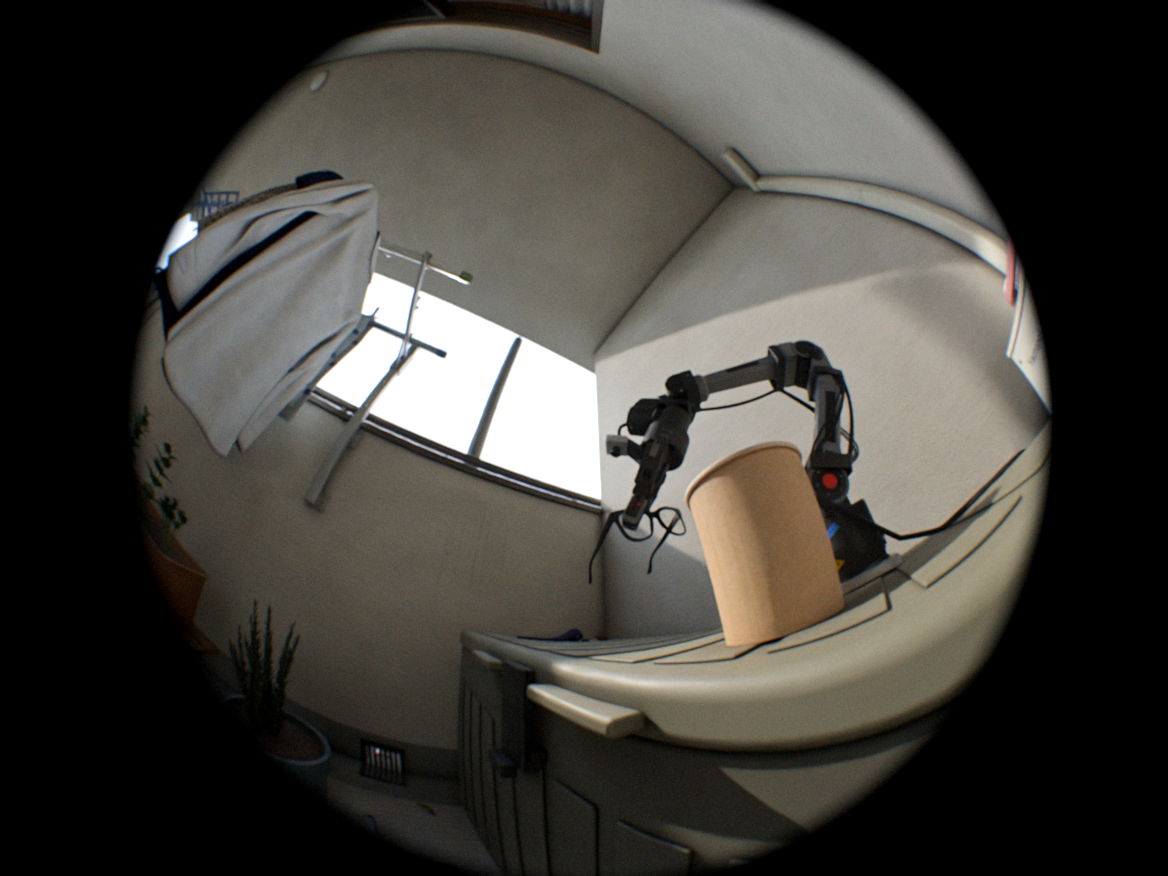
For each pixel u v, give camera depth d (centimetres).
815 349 35.9
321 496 51.4
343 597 41.8
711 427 81.0
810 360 36.2
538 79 56.7
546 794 6.6
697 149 92.2
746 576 13.1
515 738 11.2
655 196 123.3
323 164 54.0
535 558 87.4
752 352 74.6
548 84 60.7
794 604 10.0
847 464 22.3
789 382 42.2
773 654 7.1
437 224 128.2
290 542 38.1
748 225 91.0
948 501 14.3
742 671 6.3
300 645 23.0
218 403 14.1
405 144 74.5
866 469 34.3
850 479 37.2
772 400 63.1
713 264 109.3
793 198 64.7
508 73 49.3
